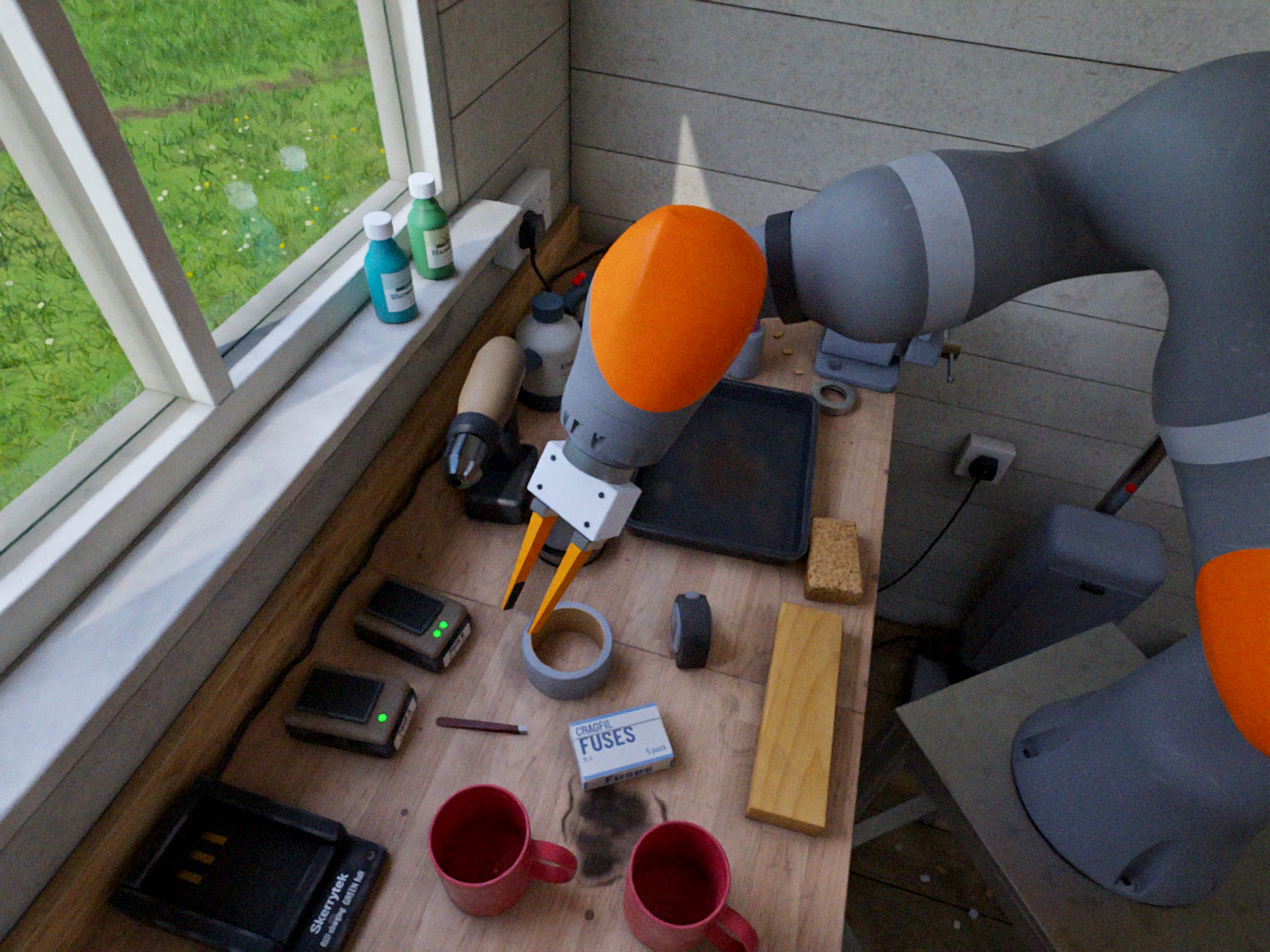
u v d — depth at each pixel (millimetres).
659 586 892
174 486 610
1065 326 1264
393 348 763
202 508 611
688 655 796
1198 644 758
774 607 882
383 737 704
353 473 871
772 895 674
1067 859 845
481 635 833
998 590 1512
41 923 568
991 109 1069
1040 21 984
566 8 1119
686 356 554
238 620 731
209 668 707
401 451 930
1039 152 596
